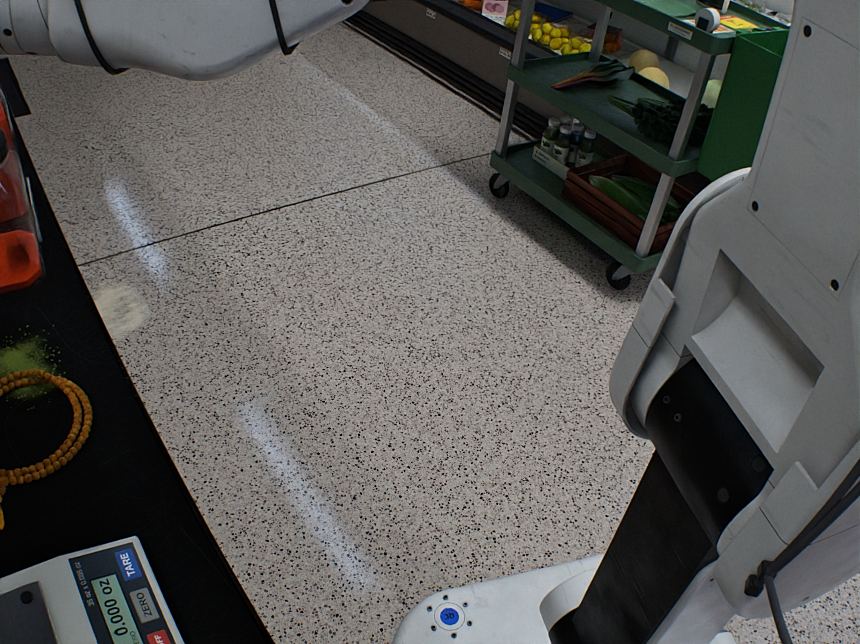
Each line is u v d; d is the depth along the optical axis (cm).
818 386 36.7
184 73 40.5
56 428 61.6
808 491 37.3
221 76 40.8
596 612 72.0
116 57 41.6
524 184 252.0
